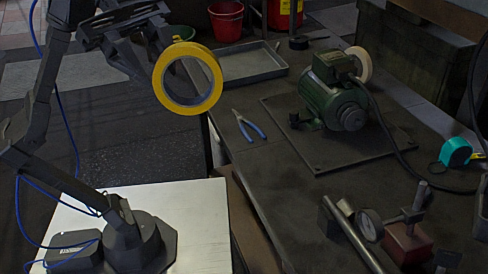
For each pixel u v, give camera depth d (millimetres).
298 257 785
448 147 949
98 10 3980
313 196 908
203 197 1167
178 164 2160
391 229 762
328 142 1037
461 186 918
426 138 1052
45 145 2342
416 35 1346
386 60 1531
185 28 3354
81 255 967
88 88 2828
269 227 846
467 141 1037
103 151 2276
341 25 3468
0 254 1770
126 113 2567
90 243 960
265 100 1205
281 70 1325
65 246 896
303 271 762
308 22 3567
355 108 986
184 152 2237
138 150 2269
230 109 1198
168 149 2264
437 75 1315
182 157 2204
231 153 1039
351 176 954
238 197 1650
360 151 1004
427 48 1315
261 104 1204
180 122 2466
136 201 1168
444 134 1062
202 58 616
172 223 1097
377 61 1583
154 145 2298
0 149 706
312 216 863
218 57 1463
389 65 1522
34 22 3770
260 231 1510
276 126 1121
